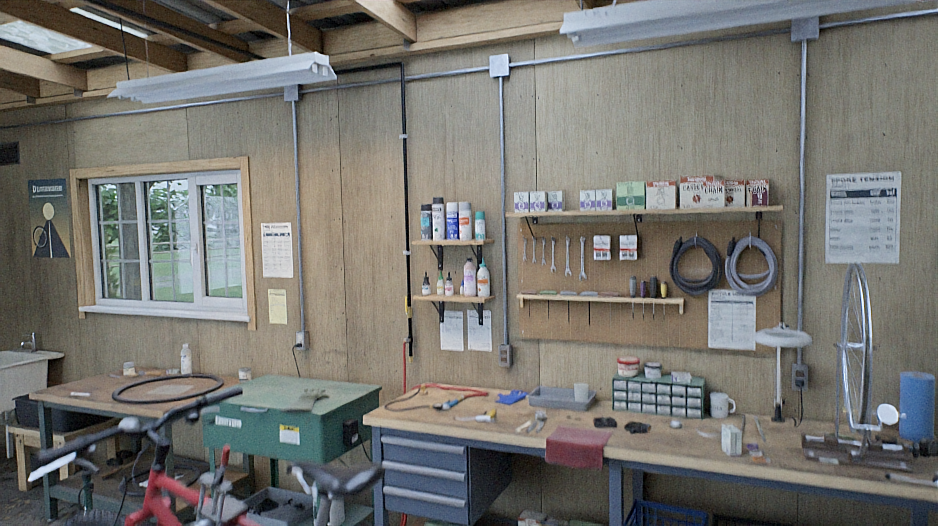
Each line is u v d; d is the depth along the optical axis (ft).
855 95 8.796
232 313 13.955
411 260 11.849
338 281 12.556
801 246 9.113
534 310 10.842
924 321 8.662
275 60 9.052
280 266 13.112
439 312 11.561
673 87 9.750
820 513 9.353
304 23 11.532
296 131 12.707
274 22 10.813
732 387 9.717
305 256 12.842
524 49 10.668
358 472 4.861
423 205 11.266
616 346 10.396
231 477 13.231
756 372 9.564
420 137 11.586
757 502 9.692
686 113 9.700
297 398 10.950
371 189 12.092
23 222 16.430
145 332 14.893
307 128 12.593
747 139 9.383
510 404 10.351
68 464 13.882
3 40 13.169
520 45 10.692
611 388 10.481
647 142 9.964
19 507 13.714
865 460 7.593
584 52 10.263
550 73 10.515
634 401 9.816
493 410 9.828
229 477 13.234
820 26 8.827
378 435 9.976
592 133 10.304
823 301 9.135
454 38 10.849
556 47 10.443
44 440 12.904
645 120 9.953
